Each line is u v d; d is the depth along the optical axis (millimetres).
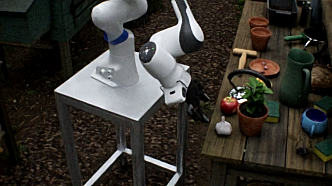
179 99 1288
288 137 1522
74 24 3080
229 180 2056
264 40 2029
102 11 1635
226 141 1508
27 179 2477
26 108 3096
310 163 1403
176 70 1294
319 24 2344
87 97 1784
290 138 1517
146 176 2531
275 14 2295
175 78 1296
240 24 2341
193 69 3579
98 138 2824
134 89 1837
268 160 1422
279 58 2021
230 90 1783
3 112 2358
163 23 4347
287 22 2311
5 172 2518
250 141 1508
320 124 1496
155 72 1266
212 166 1517
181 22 1281
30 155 2663
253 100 1463
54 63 3661
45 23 2844
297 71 1592
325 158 1395
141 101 1763
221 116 1632
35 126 2917
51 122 2959
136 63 2024
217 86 3364
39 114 3036
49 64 3647
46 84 3378
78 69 3575
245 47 2110
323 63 1988
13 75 3494
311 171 1374
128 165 2611
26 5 2566
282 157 1433
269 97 1741
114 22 1671
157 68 1255
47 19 2862
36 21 2720
